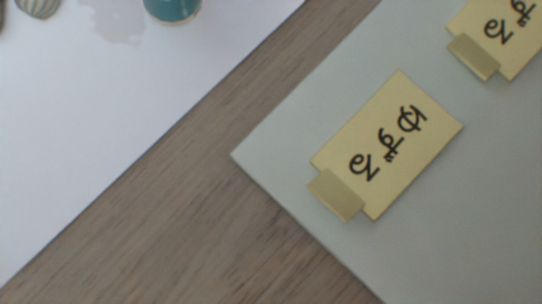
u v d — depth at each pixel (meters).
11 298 0.363
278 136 0.377
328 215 0.368
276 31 0.393
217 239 0.369
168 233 0.370
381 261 0.364
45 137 0.379
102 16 0.393
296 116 0.379
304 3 0.396
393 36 0.388
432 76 0.384
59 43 0.390
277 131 0.377
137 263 0.367
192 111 0.383
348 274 0.366
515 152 0.376
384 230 0.367
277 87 0.386
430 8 0.392
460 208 0.369
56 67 0.387
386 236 0.366
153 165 0.377
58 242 0.369
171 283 0.365
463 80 0.383
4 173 0.375
